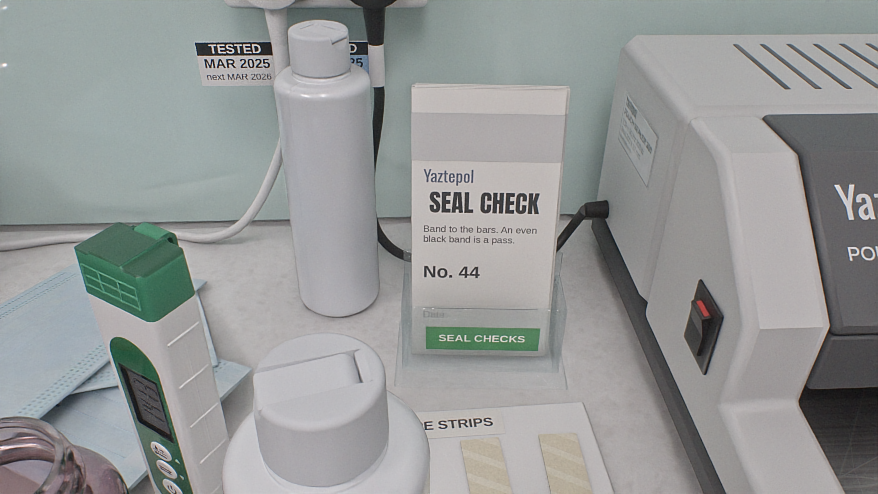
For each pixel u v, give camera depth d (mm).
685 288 331
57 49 440
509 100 345
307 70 351
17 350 365
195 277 464
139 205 506
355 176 380
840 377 291
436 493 327
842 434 303
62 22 432
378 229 460
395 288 458
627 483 338
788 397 295
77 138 474
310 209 386
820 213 287
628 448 355
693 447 326
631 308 410
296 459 152
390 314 436
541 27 451
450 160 357
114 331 219
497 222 371
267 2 378
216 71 410
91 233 493
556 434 355
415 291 387
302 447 149
